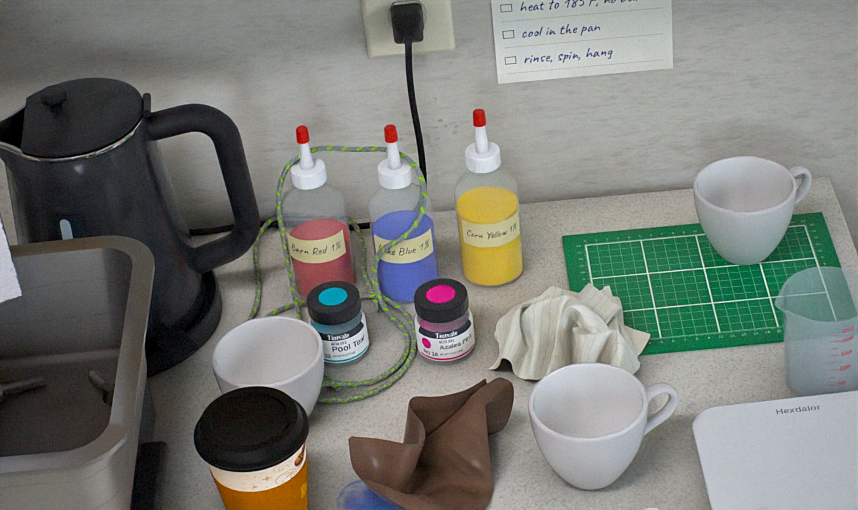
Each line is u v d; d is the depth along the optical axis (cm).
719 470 134.1
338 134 166.0
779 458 134.4
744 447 135.8
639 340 149.6
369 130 165.8
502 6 158.4
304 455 130.6
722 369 146.5
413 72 162.3
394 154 151.3
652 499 135.2
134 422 131.7
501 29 159.7
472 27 159.7
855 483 131.3
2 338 141.5
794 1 158.6
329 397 148.6
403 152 167.3
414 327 154.2
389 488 133.1
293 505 131.3
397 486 135.7
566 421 139.3
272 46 160.4
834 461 133.5
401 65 161.8
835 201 163.8
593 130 166.3
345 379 150.2
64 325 141.1
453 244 164.2
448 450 138.0
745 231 152.2
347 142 166.5
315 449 143.5
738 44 161.2
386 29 159.2
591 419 139.6
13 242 172.3
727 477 133.4
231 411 130.5
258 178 168.6
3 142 148.8
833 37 160.9
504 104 164.5
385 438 143.8
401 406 146.8
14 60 160.5
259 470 126.8
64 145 142.7
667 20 159.5
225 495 130.4
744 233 152.3
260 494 128.9
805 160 168.7
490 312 155.6
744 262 156.1
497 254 156.2
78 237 146.0
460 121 165.4
